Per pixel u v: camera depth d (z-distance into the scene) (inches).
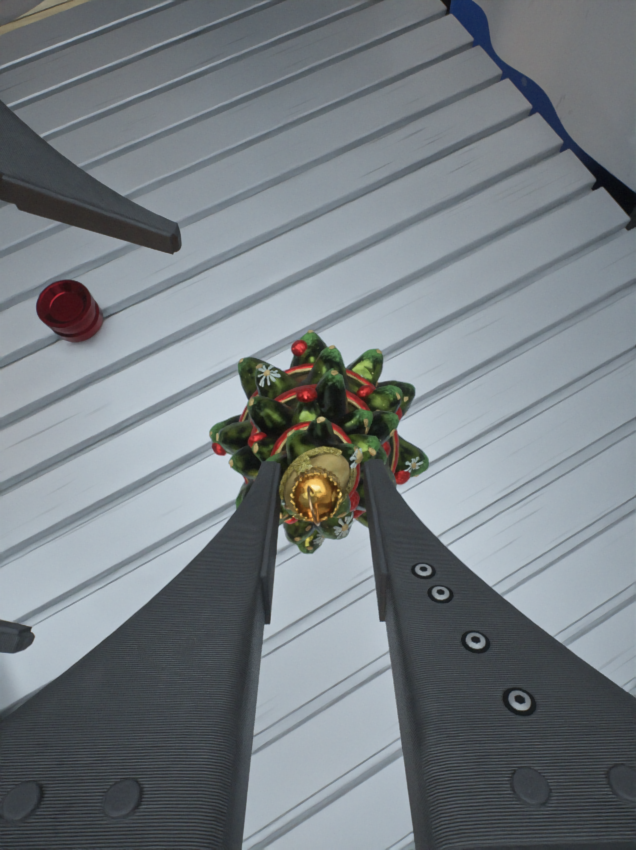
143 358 18.99
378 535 4.47
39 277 19.37
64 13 23.11
